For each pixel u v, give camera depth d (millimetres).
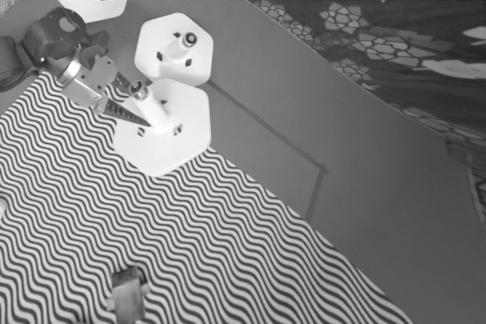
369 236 361
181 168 422
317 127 439
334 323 324
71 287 334
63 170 424
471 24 277
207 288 331
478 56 299
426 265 354
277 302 327
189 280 336
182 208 387
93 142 448
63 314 322
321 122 443
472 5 263
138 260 349
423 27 306
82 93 339
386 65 388
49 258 352
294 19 501
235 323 318
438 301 342
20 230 372
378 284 342
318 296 331
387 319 329
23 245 360
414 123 437
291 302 328
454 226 375
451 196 390
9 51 304
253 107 469
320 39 476
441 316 337
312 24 467
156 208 390
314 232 360
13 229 372
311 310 326
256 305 325
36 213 386
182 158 311
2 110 475
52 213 387
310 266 343
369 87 454
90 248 359
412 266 352
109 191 406
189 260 347
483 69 307
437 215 378
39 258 352
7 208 389
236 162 421
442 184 396
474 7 264
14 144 445
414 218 374
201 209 384
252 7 573
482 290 351
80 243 363
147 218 382
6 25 559
